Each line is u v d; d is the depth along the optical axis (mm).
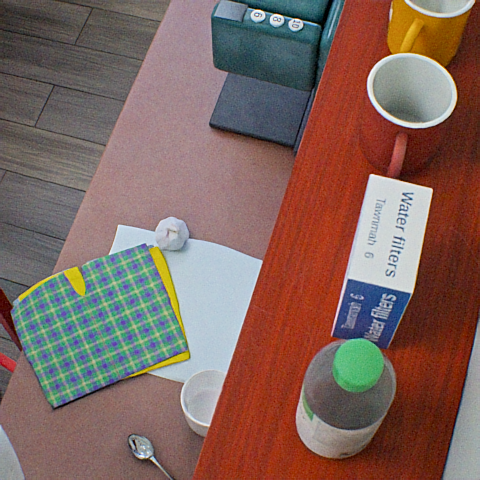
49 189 2468
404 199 699
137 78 1535
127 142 1480
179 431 1275
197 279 1375
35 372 1307
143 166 1460
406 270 673
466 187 851
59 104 2588
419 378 771
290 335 789
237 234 1408
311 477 735
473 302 801
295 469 738
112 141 1481
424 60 801
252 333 790
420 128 771
